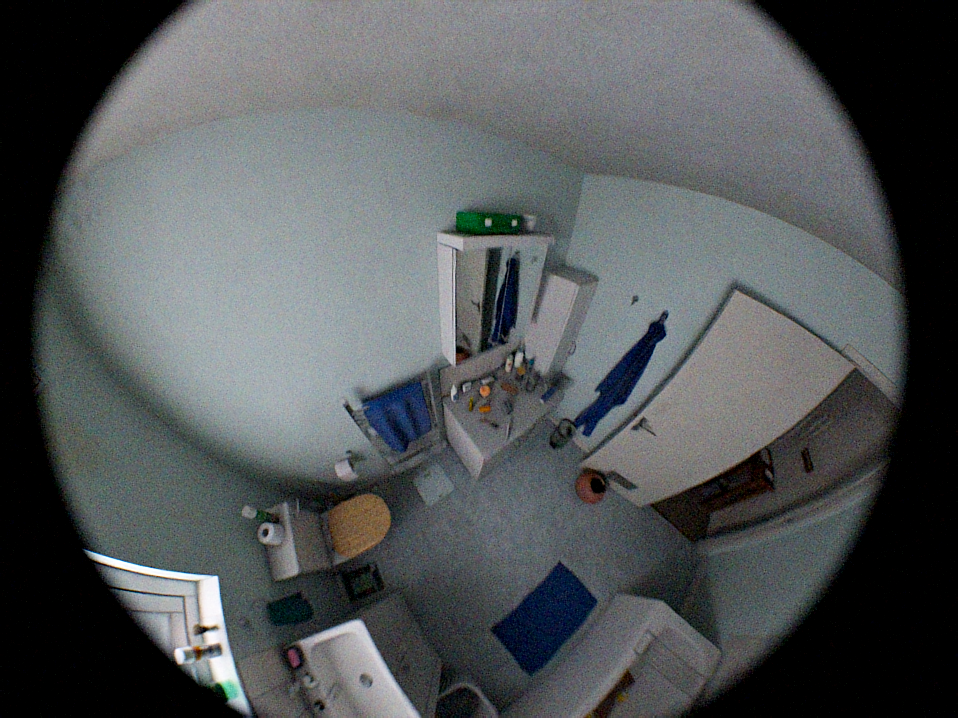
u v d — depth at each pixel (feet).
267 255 1.435
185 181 0.621
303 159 1.200
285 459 2.670
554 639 1.829
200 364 1.311
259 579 1.138
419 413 3.772
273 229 1.361
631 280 3.541
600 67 0.568
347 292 2.183
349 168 1.491
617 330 4.161
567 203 3.628
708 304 2.387
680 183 1.958
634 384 3.771
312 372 2.366
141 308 0.680
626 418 4.461
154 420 0.921
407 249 2.366
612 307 4.106
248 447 2.093
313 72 0.575
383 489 4.846
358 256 2.049
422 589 2.875
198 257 0.980
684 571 2.258
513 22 0.389
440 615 2.411
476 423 4.071
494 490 5.068
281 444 2.496
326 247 1.781
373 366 2.983
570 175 3.227
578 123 1.375
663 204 2.483
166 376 1.025
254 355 1.748
